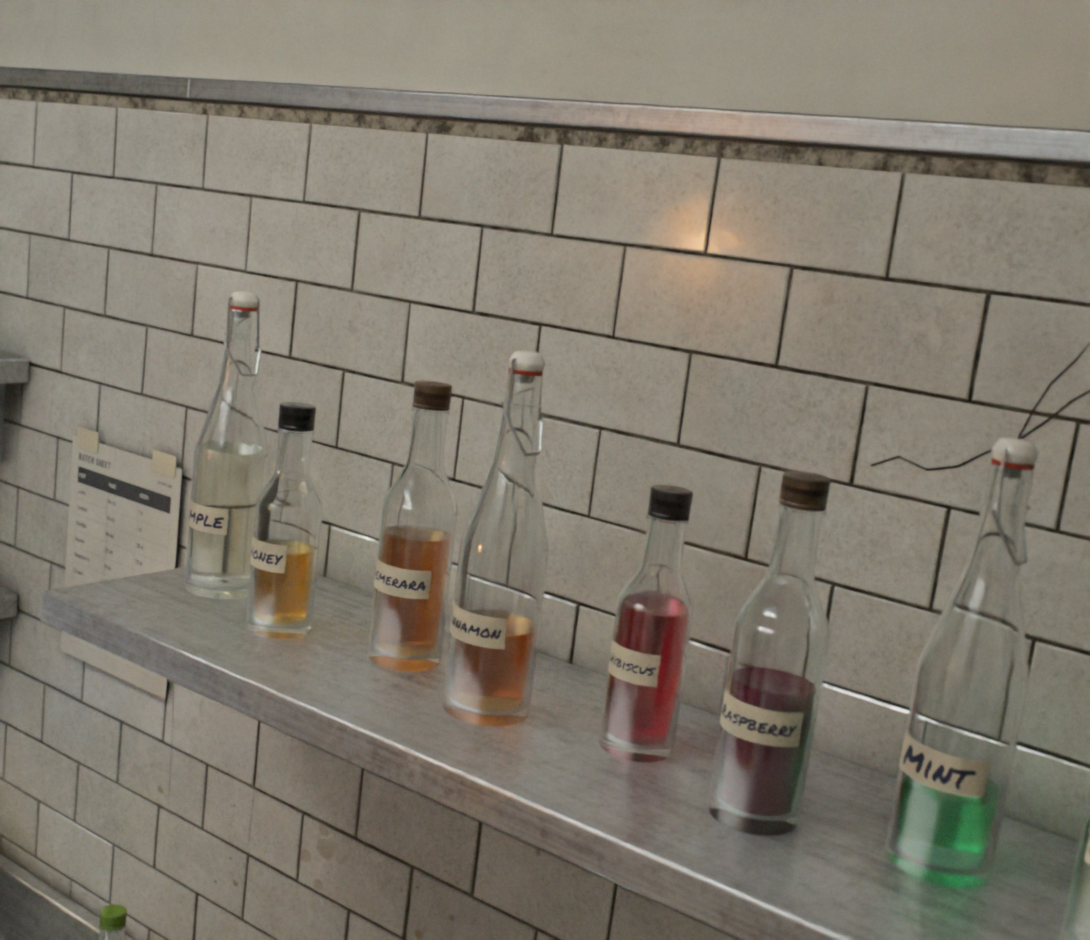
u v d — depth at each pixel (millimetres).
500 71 1185
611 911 1190
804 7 1013
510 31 1175
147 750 1563
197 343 1453
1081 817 940
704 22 1063
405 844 1329
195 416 1466
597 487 1159
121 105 1501
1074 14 900
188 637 1131
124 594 1225
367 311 1302
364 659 1131
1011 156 932
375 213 1289
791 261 1035
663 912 1154
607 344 1141
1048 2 909
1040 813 957
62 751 1665
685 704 1117
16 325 1649
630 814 894
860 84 992
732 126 1055
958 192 956
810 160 1023
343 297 1319
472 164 1211
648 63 1096
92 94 1530
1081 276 911
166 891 1563
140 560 1531
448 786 936
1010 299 940
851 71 995
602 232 1135
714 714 1102
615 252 1130
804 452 1042
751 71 1043
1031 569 946
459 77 1212
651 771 970
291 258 1357
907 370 988
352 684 1069
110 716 1605
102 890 1638
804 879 832
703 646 1110
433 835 1306
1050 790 951
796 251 1032
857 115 995
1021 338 937
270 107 1368
